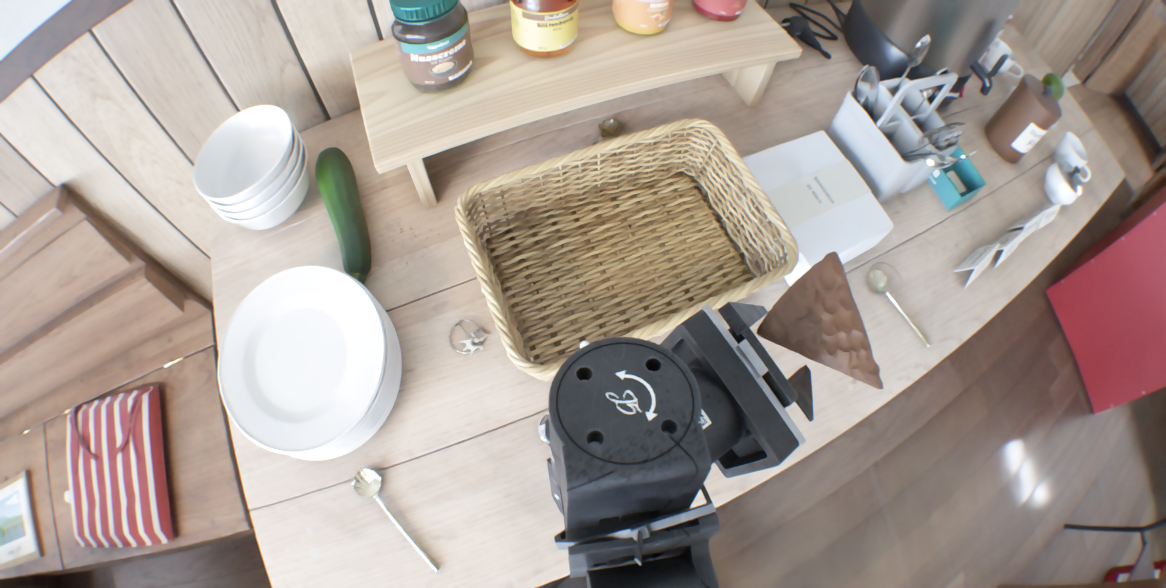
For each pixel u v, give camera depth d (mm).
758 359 271
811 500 1183
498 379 524
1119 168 709
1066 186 588
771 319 340
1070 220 625
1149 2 1177
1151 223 816
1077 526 956
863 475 1201
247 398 448
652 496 190
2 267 483
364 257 551
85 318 667
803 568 1105
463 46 489
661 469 175
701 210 602
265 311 487
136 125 502
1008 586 947
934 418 1256
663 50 562
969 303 556
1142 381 918
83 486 693
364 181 628
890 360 526
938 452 1211
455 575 440
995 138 668
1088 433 1170
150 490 708
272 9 484
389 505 468
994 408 1253
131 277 684
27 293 548
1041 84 565
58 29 317
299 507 462
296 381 464
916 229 603
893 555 1094
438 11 434
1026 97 563
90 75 399
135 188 585
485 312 554
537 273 567
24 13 270
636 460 177
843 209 548
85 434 742
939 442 1223
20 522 641
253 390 455
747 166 570
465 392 518
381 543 451
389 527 458
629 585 201
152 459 737
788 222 538
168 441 788
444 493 475
